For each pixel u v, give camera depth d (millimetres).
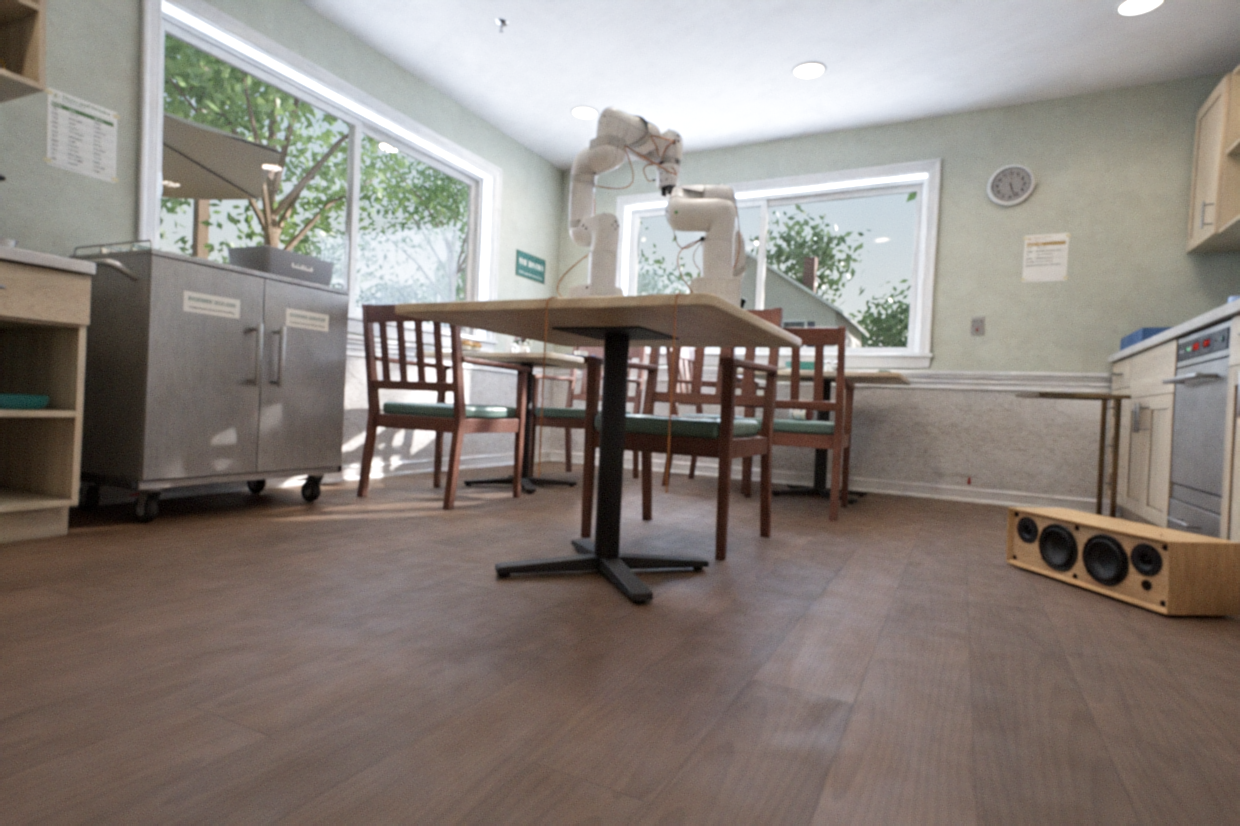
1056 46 3486
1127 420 3453
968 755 1009
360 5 3396
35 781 848
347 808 808
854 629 1563
